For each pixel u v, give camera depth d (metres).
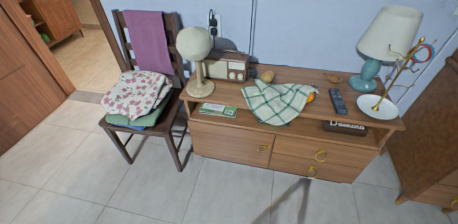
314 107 0.946
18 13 1.545
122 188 1.339
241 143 1.189
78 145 1.595
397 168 1.228
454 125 0.906
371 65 0.947
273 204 1.243
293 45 1.120
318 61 1.150
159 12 1.083
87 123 1.759
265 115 0.960
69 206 1.265
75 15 2.756
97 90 2.081
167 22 1.118
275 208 1.226
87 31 3.119
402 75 1.097
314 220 1.174
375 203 1.231
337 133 1.039
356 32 1.004
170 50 1.210
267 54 1.191
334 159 1.098
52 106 1.849
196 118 1.138
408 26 0.769
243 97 1.008
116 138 1.262
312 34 1.058
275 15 1.035
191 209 1.234
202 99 1.006
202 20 1.140
